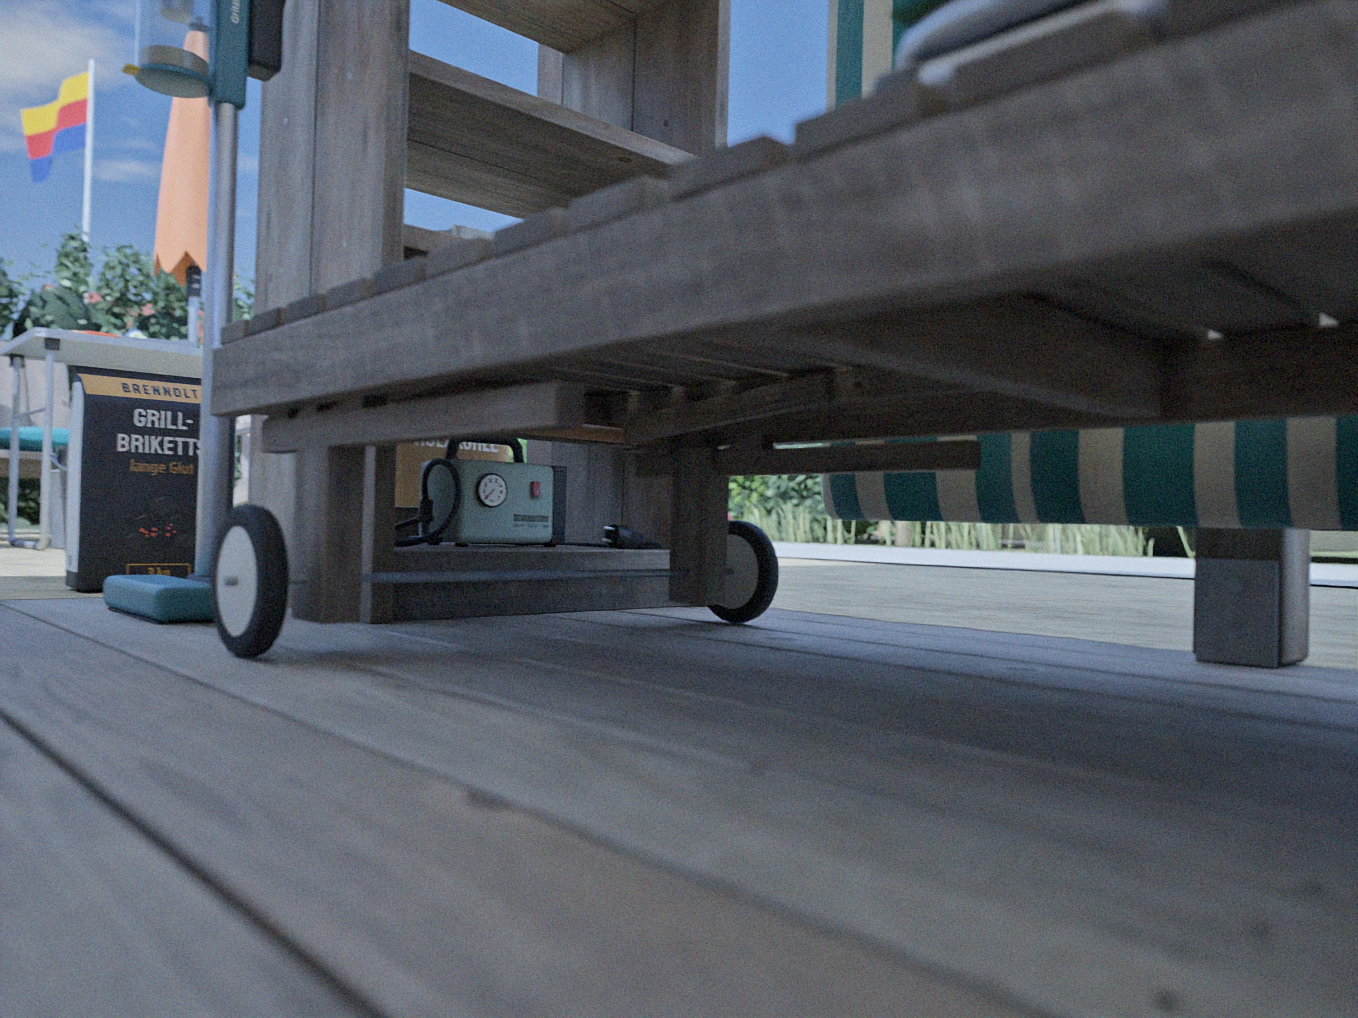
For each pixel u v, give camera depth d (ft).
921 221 1.427
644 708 2.361
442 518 4.927
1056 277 1.339
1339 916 1.164
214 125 4.287
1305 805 1.650
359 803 1.518
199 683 2.631
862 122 1.508
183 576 5.658
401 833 1.379
